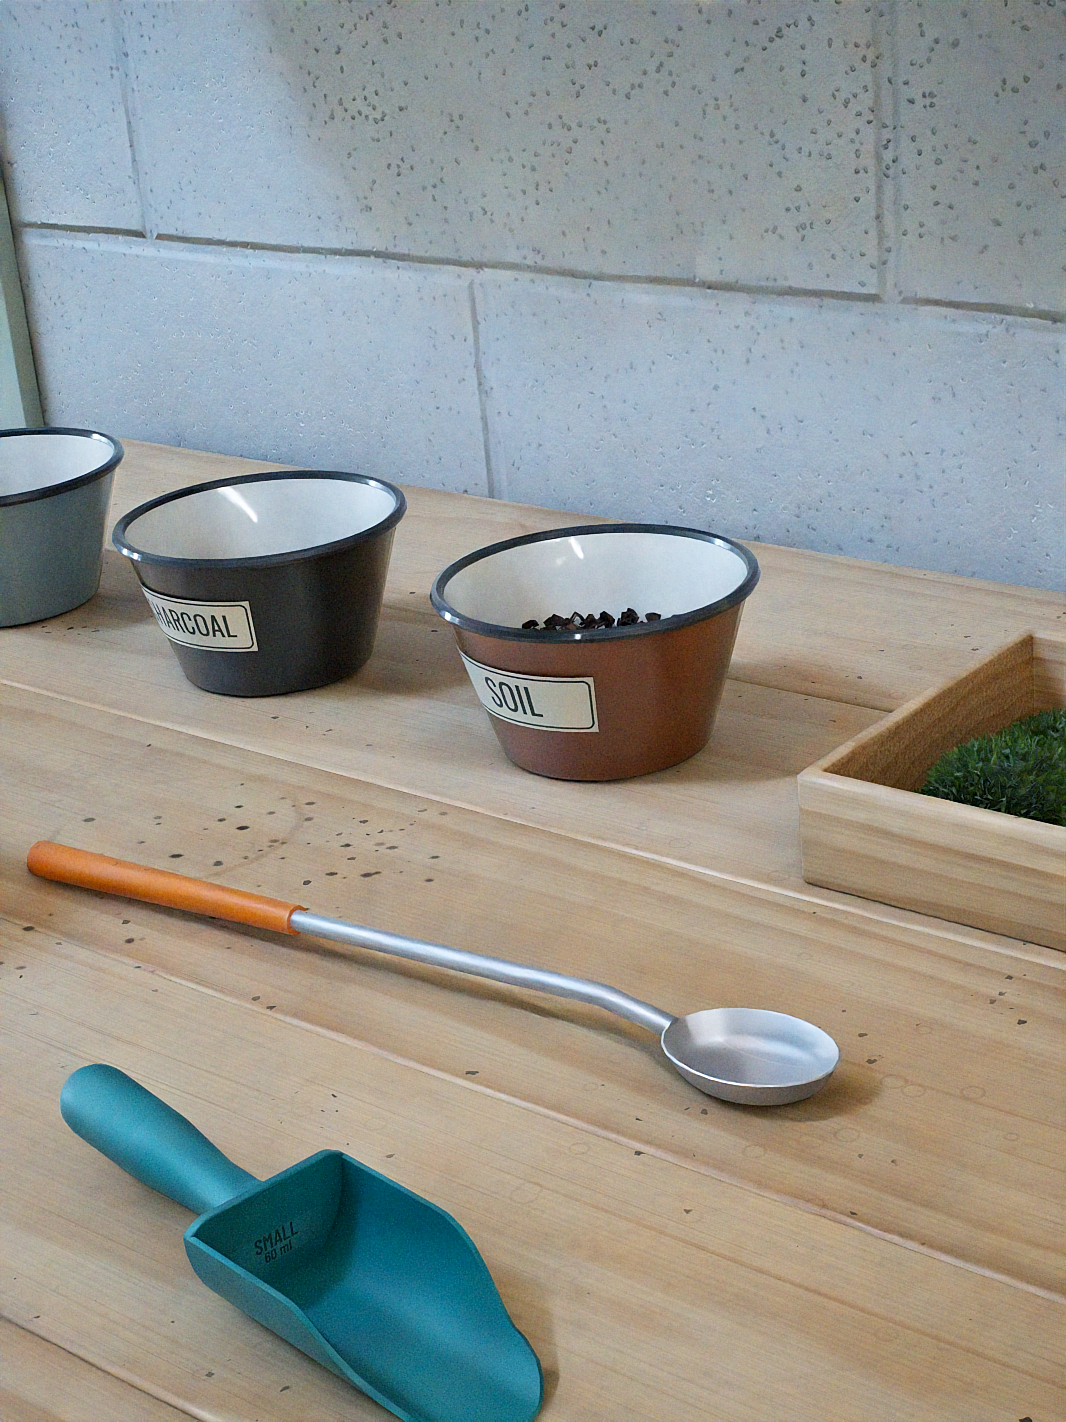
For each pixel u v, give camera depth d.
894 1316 0.493
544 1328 0.499
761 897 0.670
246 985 0.648
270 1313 0.483
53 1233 0.547
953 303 0.877
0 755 0.815
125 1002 0.645
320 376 1.101
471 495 1.046
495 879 0.695
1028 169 0.839
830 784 0.657
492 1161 0.559
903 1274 0.505
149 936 0.680
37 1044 0.628
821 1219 0.526
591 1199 0.541
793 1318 0.495
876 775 0.688
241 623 0.823
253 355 1.124
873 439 0.919
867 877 0.660
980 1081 0.573
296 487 0.897
